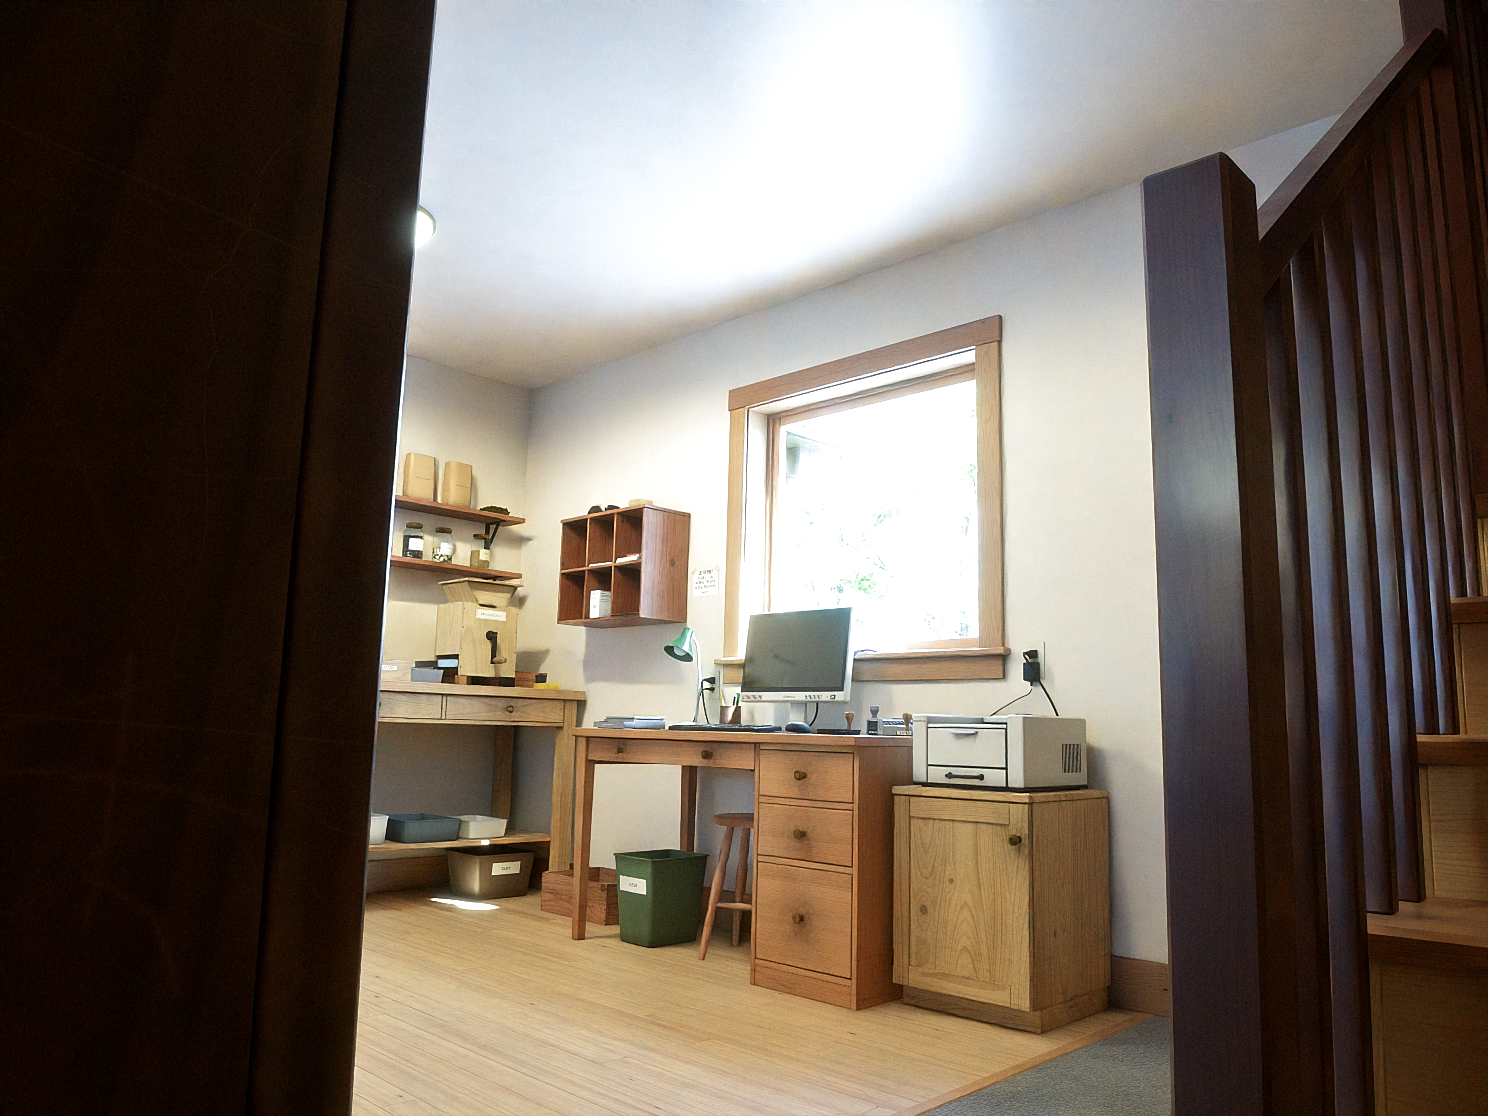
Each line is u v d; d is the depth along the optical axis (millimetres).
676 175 3308
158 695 162
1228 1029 776
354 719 183
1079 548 3242
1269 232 989
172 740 163
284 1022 170
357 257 191
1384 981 1048
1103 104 2866
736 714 4009
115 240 163
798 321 4204
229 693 170
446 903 4416
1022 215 3504
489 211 3568
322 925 176
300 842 174
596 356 4961
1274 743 817
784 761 3174
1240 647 807
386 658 4779
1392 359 1393
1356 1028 1000
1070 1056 2498
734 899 4016
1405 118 1545
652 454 4729
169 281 169
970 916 2817
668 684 4459
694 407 4573
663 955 3530
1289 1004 793
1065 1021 2774
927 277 3785
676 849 4297
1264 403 874
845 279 4046
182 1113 158
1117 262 3274
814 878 3038
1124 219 3276
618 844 4548
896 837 3005
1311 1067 913
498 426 5322
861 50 2669
